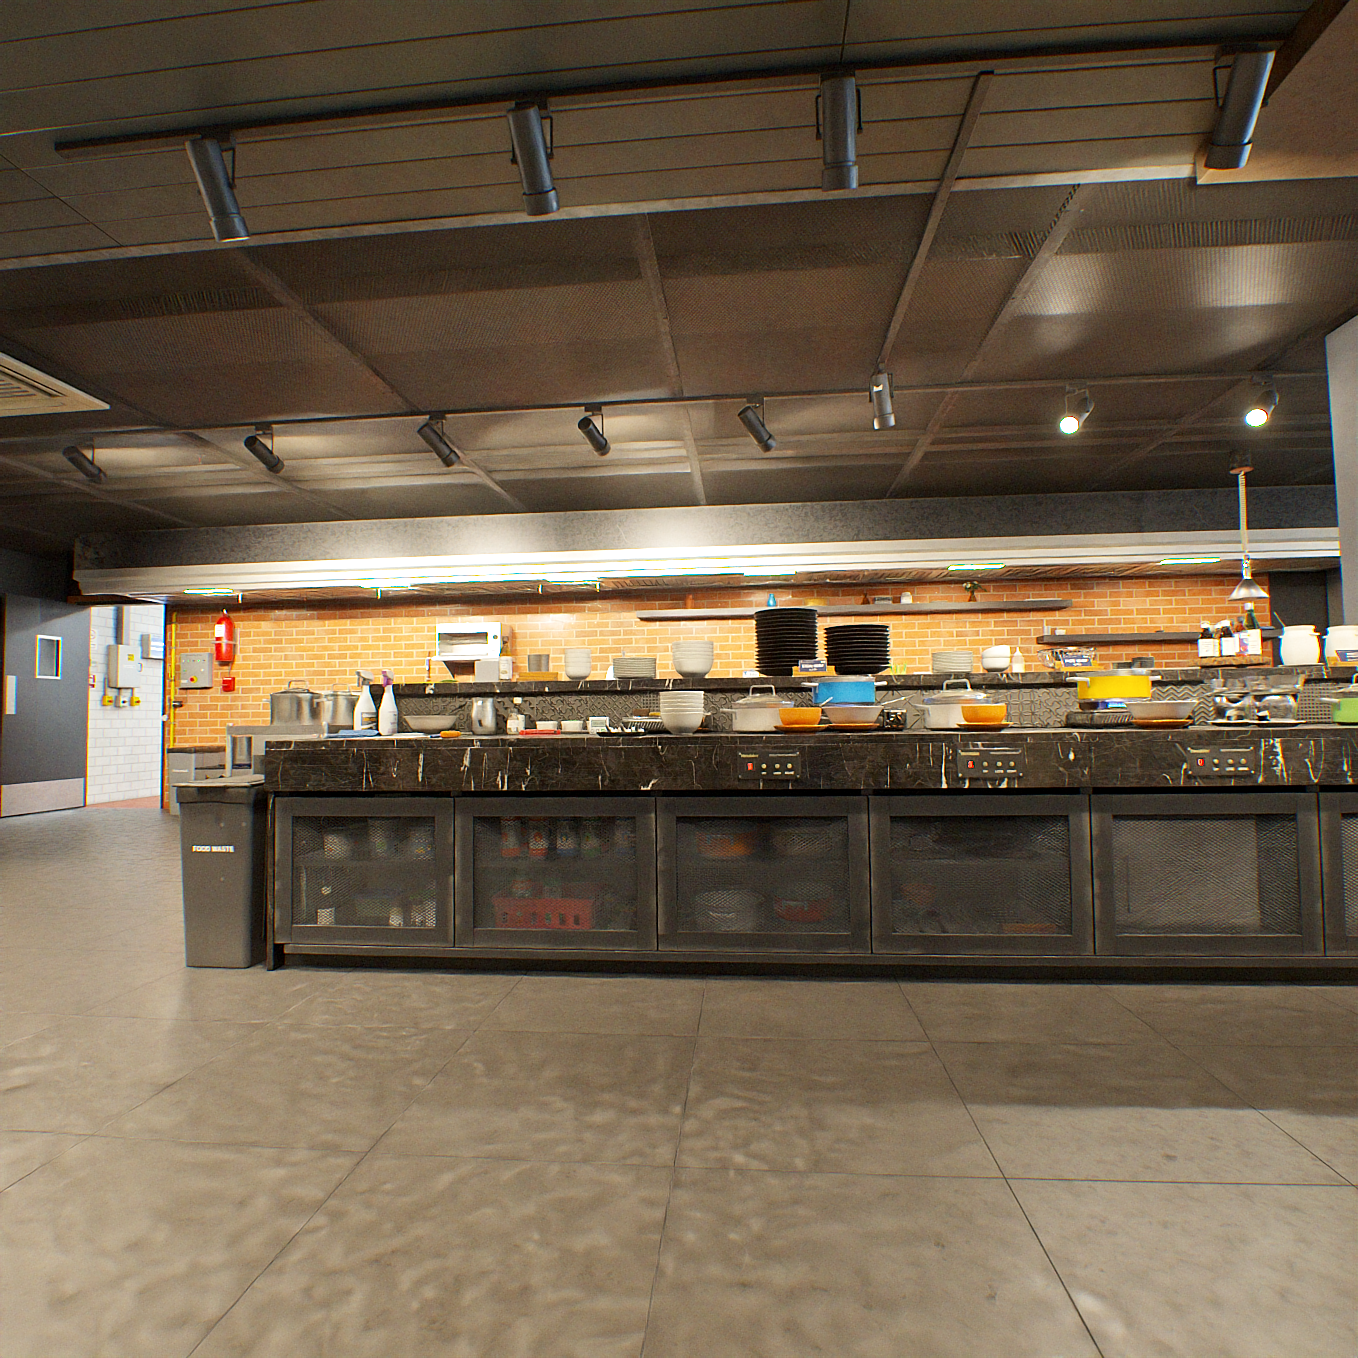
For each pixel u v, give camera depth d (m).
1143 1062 1.834
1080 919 2.372
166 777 7.663
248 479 5.265
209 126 2.118
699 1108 1.661
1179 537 5.763
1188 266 2.861
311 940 2.605
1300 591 6.740
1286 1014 2.098
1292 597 6.744
